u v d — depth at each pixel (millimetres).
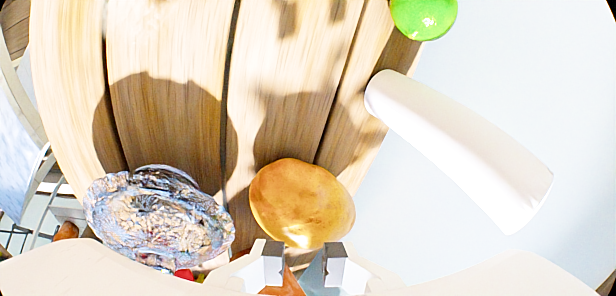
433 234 182
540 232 69
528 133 90
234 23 170
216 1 81
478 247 127
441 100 102
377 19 122
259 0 90
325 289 404
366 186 296
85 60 58
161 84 96
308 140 171
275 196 126
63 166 77
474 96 140
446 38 157
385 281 53
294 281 227
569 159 50
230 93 120
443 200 175
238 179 167
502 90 110
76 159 84
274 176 135
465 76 146
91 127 82
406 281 205
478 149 75
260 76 121
